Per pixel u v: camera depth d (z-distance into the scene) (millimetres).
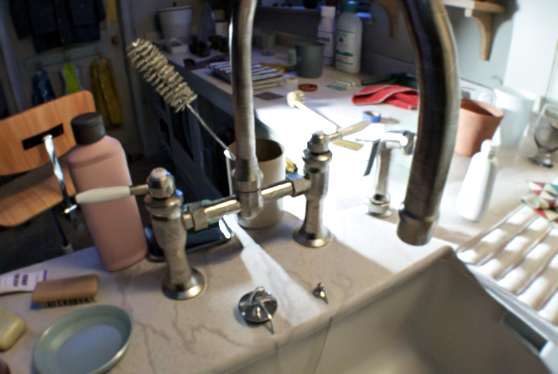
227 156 497
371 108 1002
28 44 2098
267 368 417
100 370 311
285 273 458
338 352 491
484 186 496
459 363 519
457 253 479
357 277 445
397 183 641
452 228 520
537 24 724
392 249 488
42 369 303
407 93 1054
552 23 685
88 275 420
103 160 387
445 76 144
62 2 1970
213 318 397
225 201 410
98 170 386
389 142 487
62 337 356
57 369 320
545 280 406
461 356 513
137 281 447
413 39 148
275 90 1168
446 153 159
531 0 713
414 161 171
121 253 451
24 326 360
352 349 510
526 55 786
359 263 467
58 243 1922
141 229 467
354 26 1264
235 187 406
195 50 1821
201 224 395
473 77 1022
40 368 303
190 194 2306
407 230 187
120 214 429
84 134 364
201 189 1967
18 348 343
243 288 437
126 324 370
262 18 2107
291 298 421
